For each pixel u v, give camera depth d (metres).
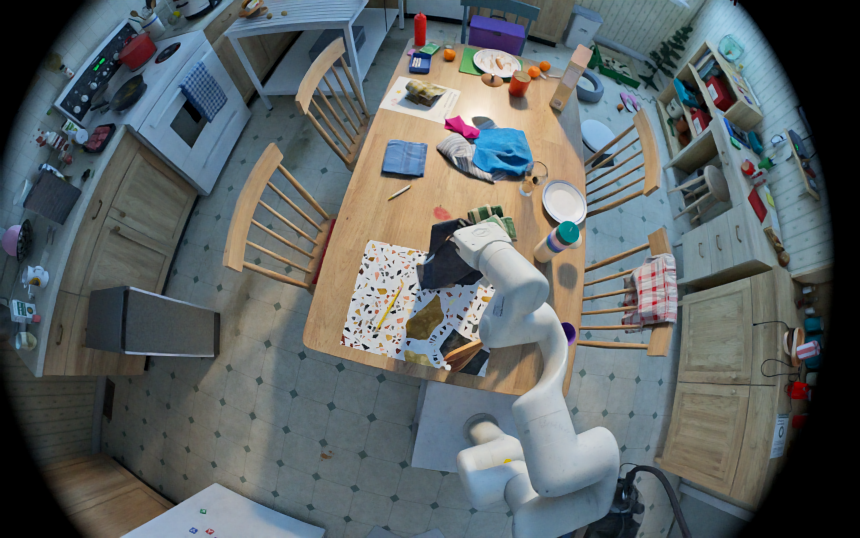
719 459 0.838
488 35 1.170
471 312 0.886
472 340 0.865
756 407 0.740
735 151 1.098
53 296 0.767
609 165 1.420
